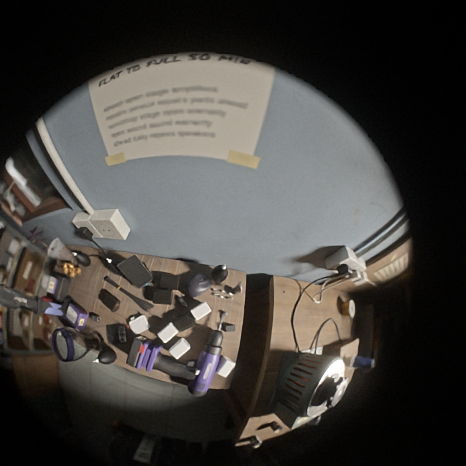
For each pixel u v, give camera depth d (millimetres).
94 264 425
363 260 163
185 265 434
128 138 95
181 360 323
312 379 159
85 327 333
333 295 379
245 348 608
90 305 366
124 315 364
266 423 190
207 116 71
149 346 310
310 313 354
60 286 330
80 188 171
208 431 630
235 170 139
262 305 521
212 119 74
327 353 281
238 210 210
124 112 54
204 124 82
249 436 167
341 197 93
